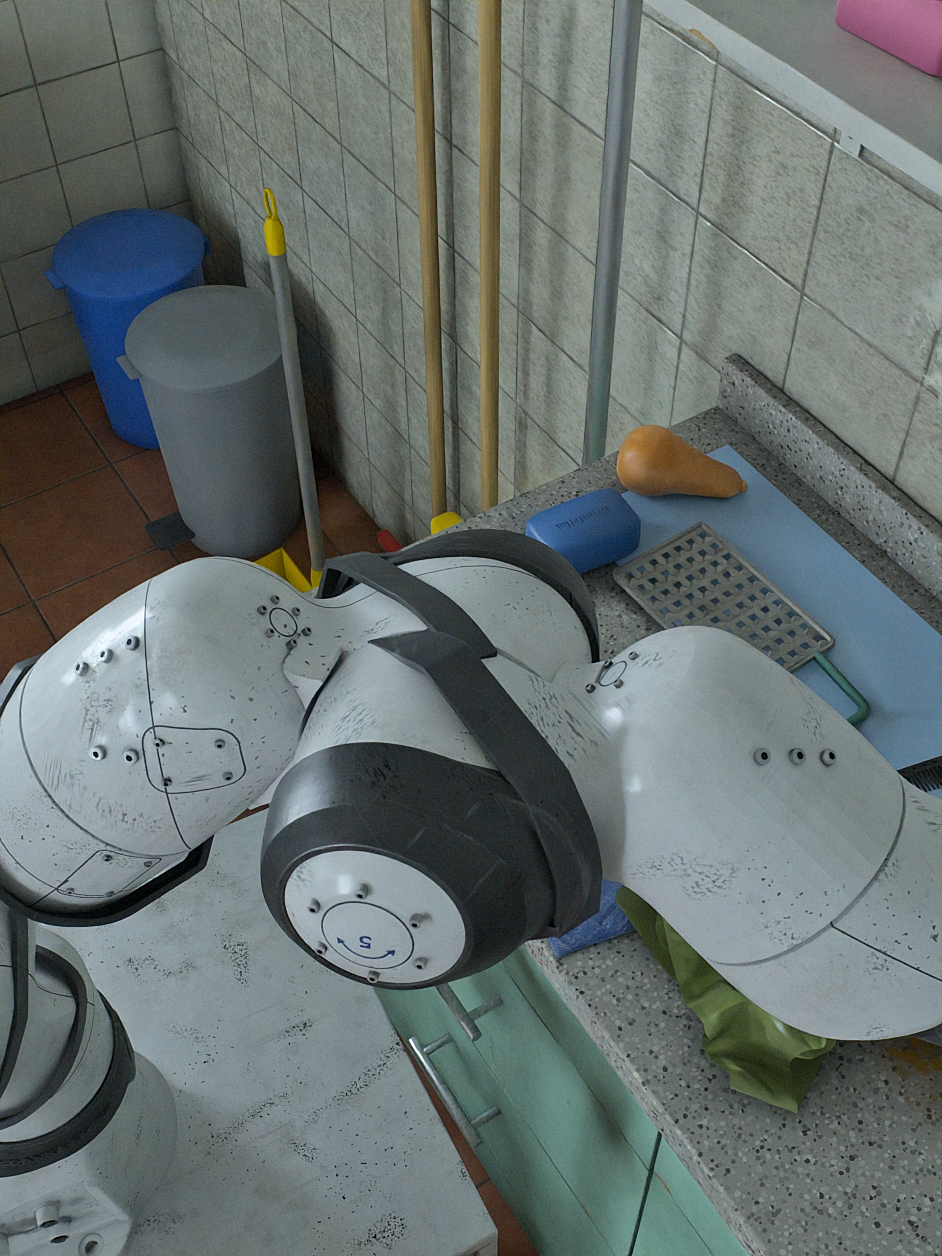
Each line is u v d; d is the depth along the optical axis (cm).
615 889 105.4
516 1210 163.2
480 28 139.1
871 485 125.5
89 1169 89.1
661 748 51.2
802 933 52.7
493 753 50.5
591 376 145.5
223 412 221.4
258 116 220.3
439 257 185.8
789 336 129.5
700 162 130.0
